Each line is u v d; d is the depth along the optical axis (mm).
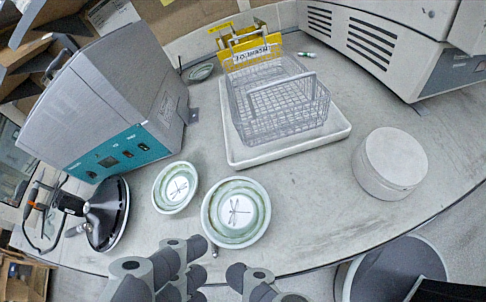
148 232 227
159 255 77
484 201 463
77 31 329
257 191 199
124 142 233
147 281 56
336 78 295
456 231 507
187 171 258
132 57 196
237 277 109
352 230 152
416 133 178
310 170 209
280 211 192
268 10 470
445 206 116
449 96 180
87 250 240
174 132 281
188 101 410
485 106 133
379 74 226
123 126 206
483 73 119
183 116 331
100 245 204
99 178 306
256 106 307
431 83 149
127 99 176
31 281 1037
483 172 101
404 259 454
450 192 119
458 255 432
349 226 155
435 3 73
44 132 165
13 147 510
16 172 663
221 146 281
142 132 224
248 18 490
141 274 55
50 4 161
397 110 210
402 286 397
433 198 128
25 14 124
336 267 729
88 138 206
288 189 204
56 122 161
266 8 463
